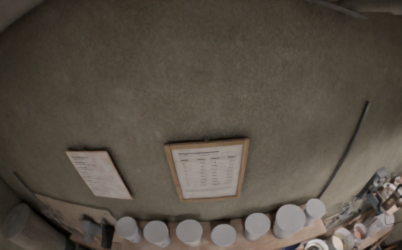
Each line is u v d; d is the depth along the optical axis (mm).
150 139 490
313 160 576
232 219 784
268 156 544
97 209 733
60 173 600
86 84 385
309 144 526
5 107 389
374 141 555
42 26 270
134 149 511
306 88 410
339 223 1315
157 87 405
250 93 420
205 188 591
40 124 446
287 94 421
